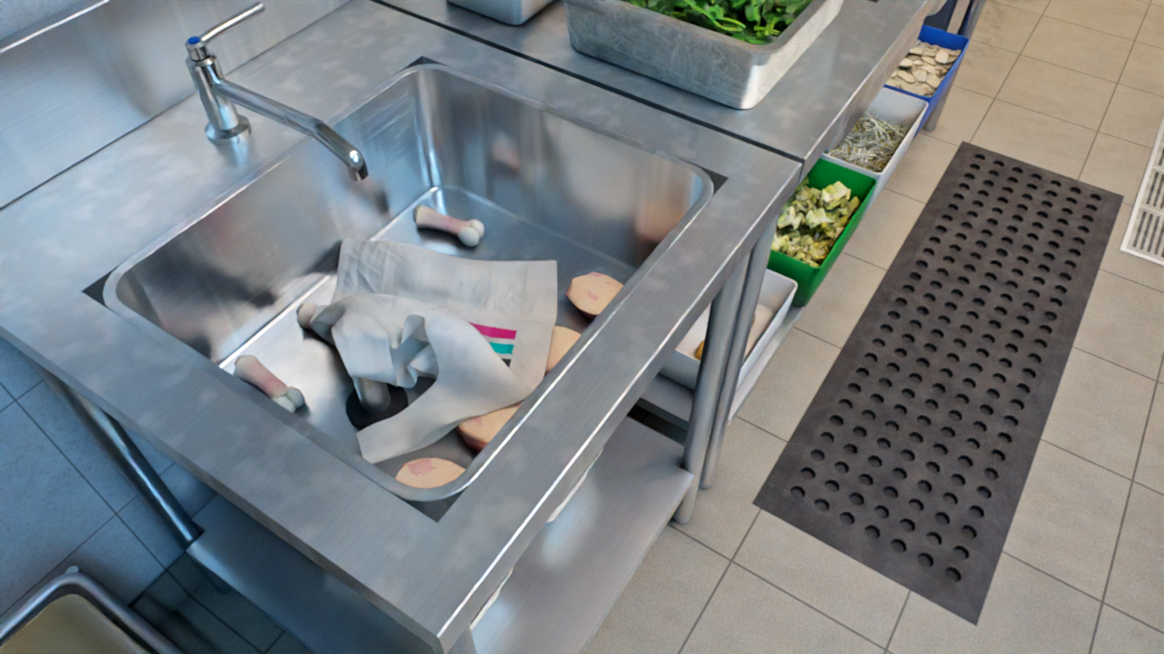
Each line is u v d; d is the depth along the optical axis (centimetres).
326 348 103.5
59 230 88.0
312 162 100.3
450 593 62.4
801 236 174.1
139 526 132.2
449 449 94.0
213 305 96.5
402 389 98.0
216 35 91.5
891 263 205.9
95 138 95.9
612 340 78.8
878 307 195.3
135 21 94.0
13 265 84.6
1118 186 226.3
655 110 103.1
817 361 185.6
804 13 99.3
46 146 91.5
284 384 97.4
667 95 105.3
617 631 145.7
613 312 81.0
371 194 112.3
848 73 108.9
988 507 160.8
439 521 66.3
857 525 158.1
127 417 73.3
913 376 182.9
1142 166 232.1
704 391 126.4
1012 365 183.8
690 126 101.0
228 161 95.9
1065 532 158.8
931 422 173.7
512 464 69.8
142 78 97.7
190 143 98.0
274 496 67.6
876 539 156.2
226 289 97.2
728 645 144.2
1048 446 171.5
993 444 170.3
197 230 89.9
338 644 124.0
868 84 110.5
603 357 77.4
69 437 113.4
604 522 137.5
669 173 97.8
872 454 168.4
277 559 132.7
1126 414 176.9
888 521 158.7
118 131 98.0
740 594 150.2
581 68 109.2
